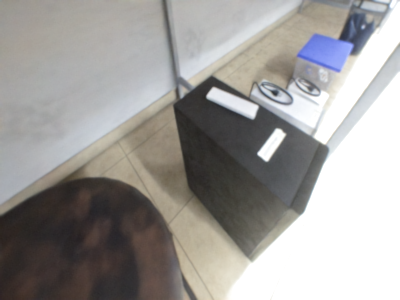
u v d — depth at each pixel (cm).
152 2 76.2
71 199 20.6
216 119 40.6
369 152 85.9
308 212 69.3
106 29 67.6
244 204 40.5
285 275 57.3
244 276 57.4
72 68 64.9
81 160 83.4
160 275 16.1
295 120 72.7
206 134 38.1
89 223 18.8
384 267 58.0
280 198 28.9
